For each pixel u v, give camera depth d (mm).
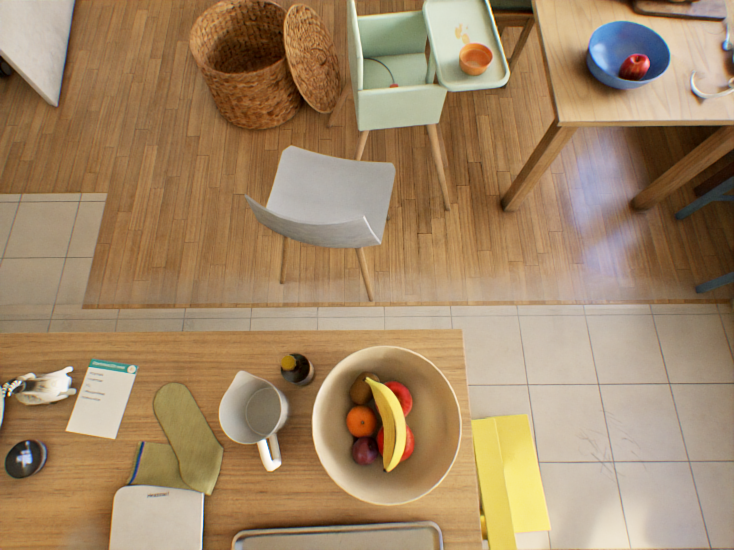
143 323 1846
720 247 1956
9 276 1924
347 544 776
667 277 1907
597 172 2096
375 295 1885
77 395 869
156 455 828
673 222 2000
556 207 2030
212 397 867
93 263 1943
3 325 1846
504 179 2085
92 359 893
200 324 1844
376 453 775
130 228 2003
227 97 1997
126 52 2376
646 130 2180
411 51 1655
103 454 831
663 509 1593
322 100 2097
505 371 1769
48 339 909
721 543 1555
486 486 1301
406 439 769
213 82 1947
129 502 786
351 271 1924
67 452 833
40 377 816
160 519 777
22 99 2267
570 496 1610
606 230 1988
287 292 1891
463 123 2200
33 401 827
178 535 768
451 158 2128
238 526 788
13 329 1840
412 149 2147
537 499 1447
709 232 1982
